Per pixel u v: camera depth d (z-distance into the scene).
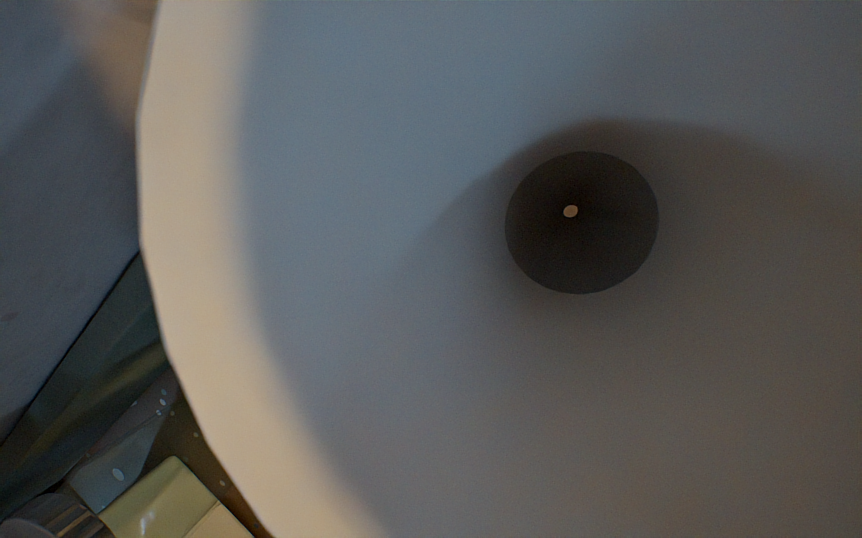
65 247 0.143
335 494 0.080
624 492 0.087
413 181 0.095
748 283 0.091
